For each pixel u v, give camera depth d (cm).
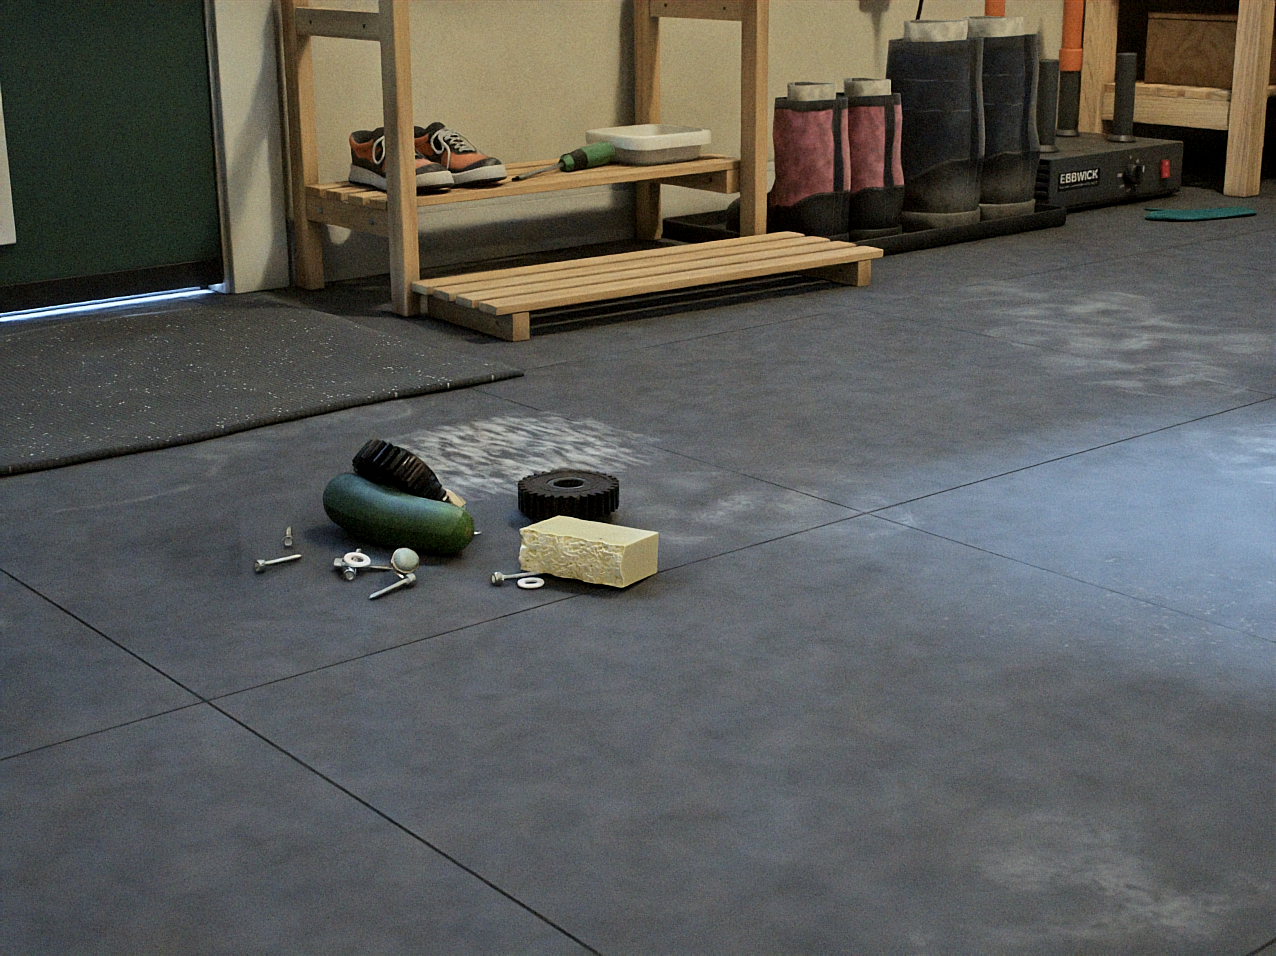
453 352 216.3
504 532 155.6
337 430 186.8
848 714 119.9
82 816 107.2
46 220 236.6
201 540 154.3
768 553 150.0
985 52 293.4
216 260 252.1
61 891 99.0
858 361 213.6
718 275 240.9
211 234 251.3
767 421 188.8
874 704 121.4
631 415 191.5
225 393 199.4
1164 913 96.0
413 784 110.8
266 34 248.4
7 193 231.9
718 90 301.8
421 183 241.0
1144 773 111.5
